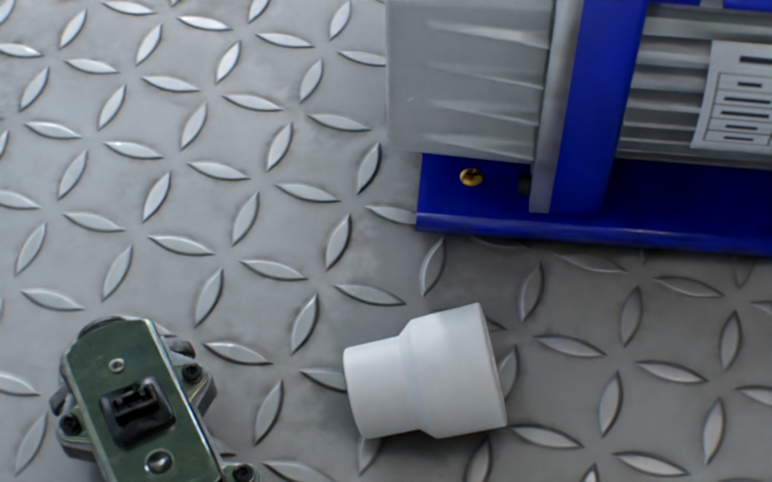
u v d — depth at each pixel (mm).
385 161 501
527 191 461
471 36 394
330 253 475
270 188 494
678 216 467
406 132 444
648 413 434
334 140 508
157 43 541
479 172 477
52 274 470
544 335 453
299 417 435
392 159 502
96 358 366
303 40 541
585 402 437
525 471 422
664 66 405
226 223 484
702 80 401
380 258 474
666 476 420
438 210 469
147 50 539
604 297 463
